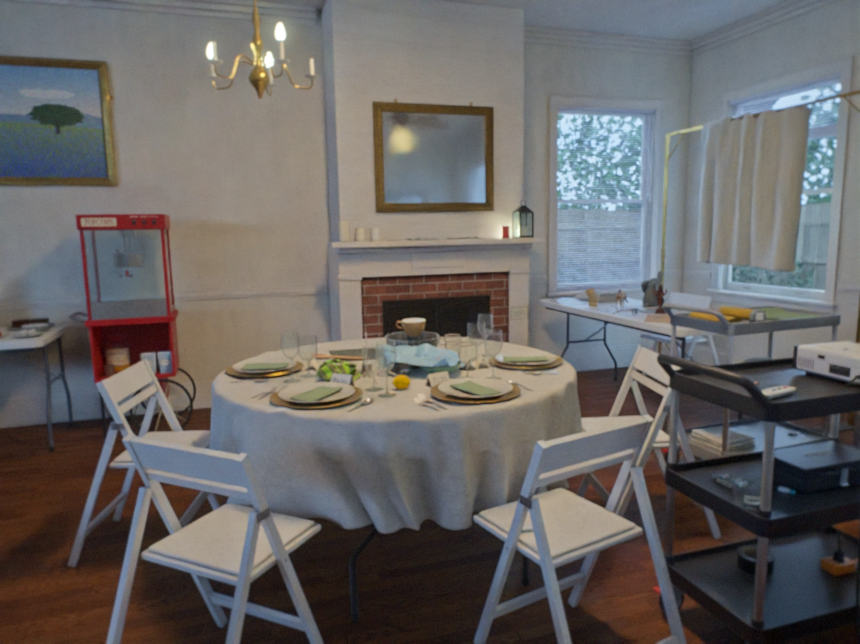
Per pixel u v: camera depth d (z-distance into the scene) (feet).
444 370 8.300
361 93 14.908
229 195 15.718
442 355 8.764
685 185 19.871
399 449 6.597
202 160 15.416
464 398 7.254
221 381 8.312
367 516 6.746
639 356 9.825
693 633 6.884
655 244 19.768
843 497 6.385
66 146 14.448
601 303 16.760
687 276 20.041
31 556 8.813
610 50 18.426
